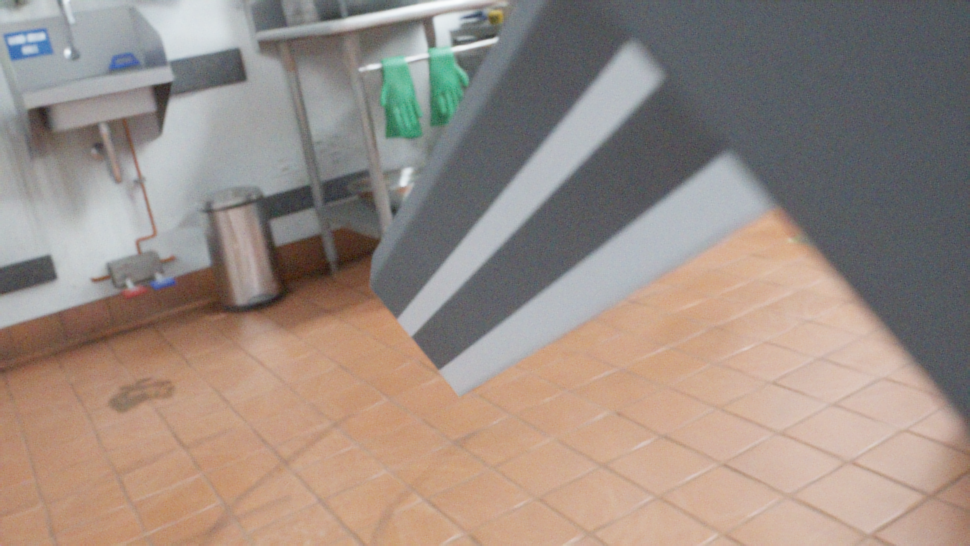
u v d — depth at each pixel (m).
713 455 1.796
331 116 3.541
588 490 1.752
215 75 3.272
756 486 1.672
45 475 2.231
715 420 1.925
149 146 3.218
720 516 1.603
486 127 0.050
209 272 3.386
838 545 1.479
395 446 2.058
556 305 0.057
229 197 3.127
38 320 3.117
